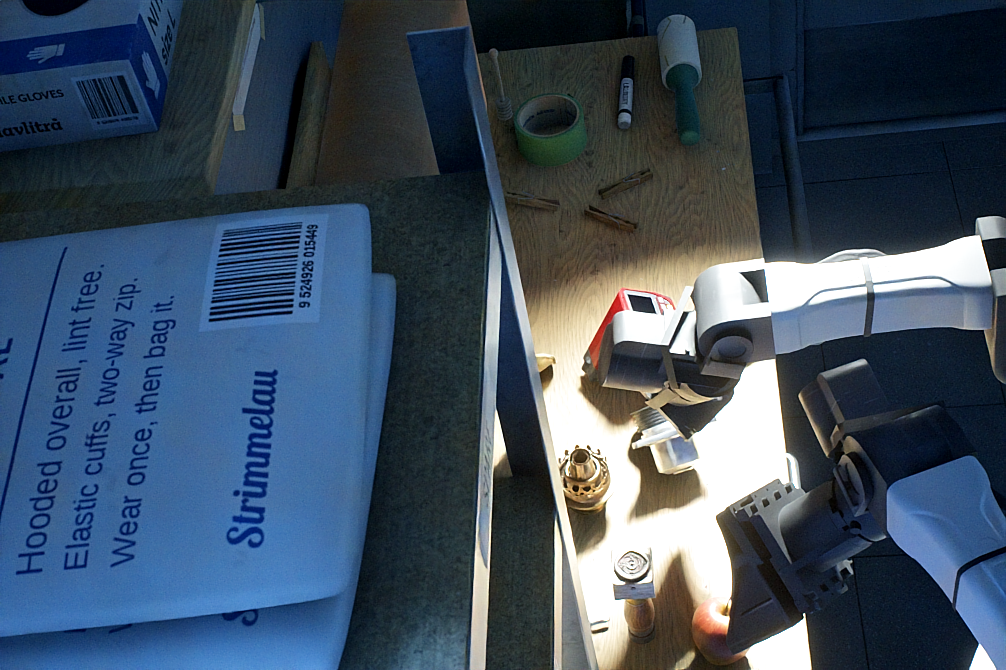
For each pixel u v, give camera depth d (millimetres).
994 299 1243
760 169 3166
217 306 761
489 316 830
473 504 737
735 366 1306
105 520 685
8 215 932
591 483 1575
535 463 1109
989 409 2698
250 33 1905
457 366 796
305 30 2195
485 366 800
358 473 696
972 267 1262
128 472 701
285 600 657
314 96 2088
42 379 746
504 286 970
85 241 815
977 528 980
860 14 3006
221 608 660
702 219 1878
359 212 809
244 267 777
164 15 1066
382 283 815
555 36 2807
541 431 1027
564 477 1600
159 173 999
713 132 1978
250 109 1887
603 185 1946
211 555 667
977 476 1009
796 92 3142
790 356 2846
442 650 686
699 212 1887
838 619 2474
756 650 1483
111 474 701
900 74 3111
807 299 1278
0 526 692
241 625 677
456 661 681
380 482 754
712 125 1987
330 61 2336
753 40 2921
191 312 761
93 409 728
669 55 2018
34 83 996
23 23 1026
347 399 719
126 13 1015
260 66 1946
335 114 1285
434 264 848
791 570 1148
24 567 677
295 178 1971
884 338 2839
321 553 663
